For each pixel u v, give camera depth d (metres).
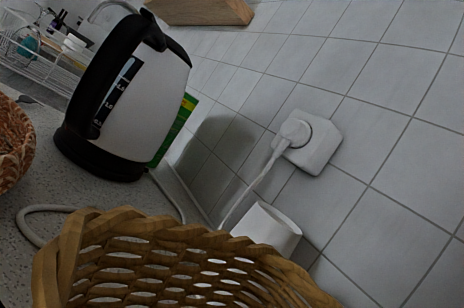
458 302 0.173
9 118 0.253
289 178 0.358
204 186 0.483
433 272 0.202
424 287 0.202
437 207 0.222
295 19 0.506
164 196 0.422
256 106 0.476
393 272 0.226
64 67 1.014
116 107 0.320
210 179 0.479
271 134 0.418
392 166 0.269
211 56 0.704
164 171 0.543
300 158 0.311
